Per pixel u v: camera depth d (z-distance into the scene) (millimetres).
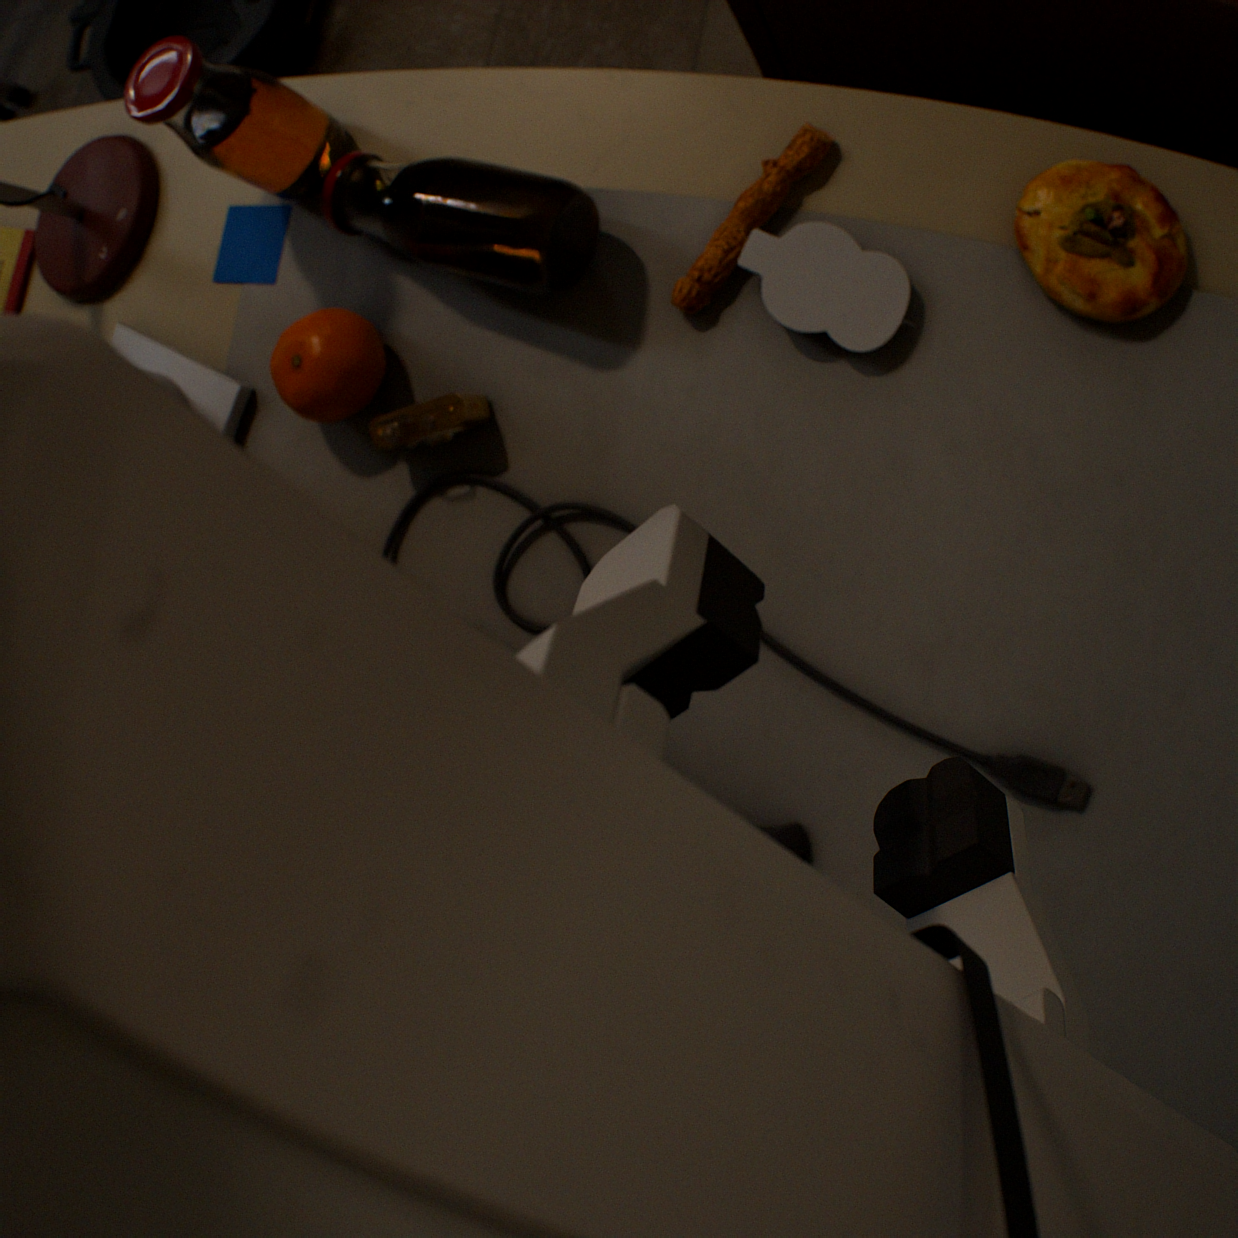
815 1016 71
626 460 477
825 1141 64
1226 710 386
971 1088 79
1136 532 406
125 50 1381
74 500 51
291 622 58
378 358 486
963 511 431
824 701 458
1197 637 395
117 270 560
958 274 421
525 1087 52
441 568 512
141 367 550
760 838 79
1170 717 403
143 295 565
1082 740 421
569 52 1229
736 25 1157
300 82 518
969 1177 73
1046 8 406
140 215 548
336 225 478
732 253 440
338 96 511
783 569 459
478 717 64
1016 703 431
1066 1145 85
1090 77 467
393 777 57
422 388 507
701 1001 64
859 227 433
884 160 426
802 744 463
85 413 54
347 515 527
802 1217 59
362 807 55
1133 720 411
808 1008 71
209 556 56
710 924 69
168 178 554
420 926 53
